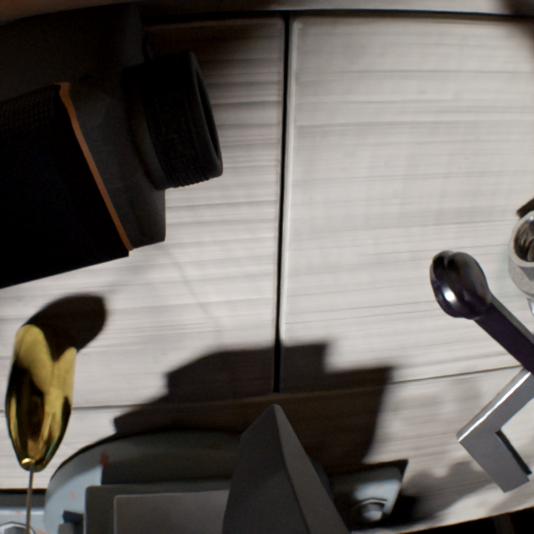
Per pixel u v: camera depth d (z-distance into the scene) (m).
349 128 0.225
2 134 0.130
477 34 0.205
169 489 0.297
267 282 0.268
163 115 0.142
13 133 0.130
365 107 0.220
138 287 0.262
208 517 0.262
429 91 0.218
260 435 0.110
